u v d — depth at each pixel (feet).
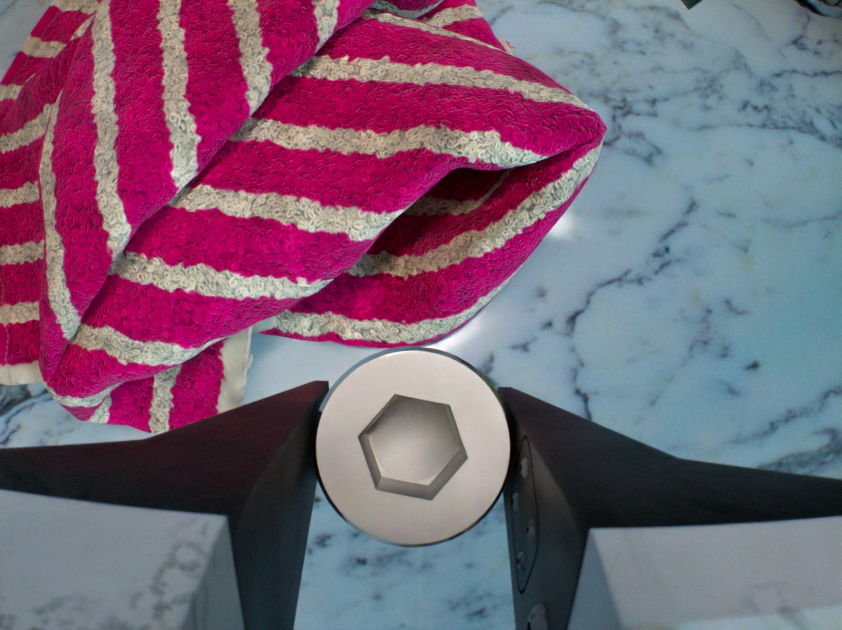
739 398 0.896
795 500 0.192
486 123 0.667
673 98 0.963
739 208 0.937
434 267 0.822
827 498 0.192
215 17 0.706
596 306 0.916
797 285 0.920
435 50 0.729
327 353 0.907
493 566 0.864
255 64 0.678
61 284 0.689
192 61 0.689
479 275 0.795
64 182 0.685
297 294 0.746
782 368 0.901
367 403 0.302
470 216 0.821
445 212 0.871
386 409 0.358
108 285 0.741
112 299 0.737
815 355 0.904
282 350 0.908
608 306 0.916
